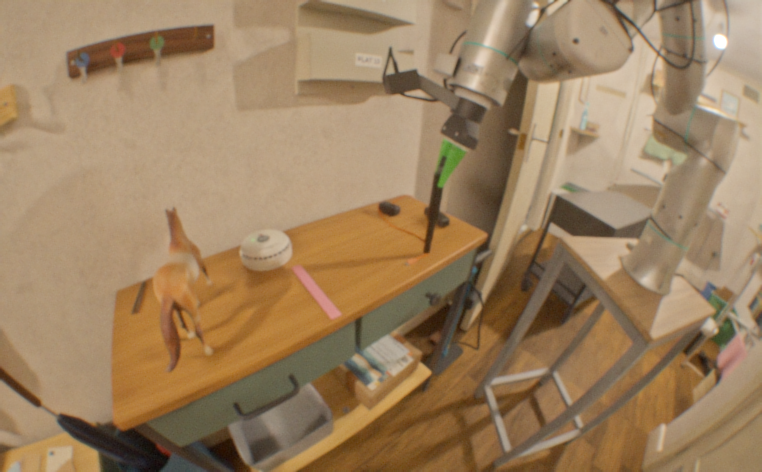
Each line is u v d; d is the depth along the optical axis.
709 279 1.498
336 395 0.860
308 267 0.485
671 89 0.275
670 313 0.341
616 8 0.146
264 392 0.355
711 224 1.410
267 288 0.428
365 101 0.598
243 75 0.397
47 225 0.246
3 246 0.177
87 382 0.368
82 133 0.248
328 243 0.557
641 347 0.319
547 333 1.325
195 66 0.333
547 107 1.003
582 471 0.652
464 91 0.360
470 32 0.315
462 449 0.824
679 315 0.332
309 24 0.412
